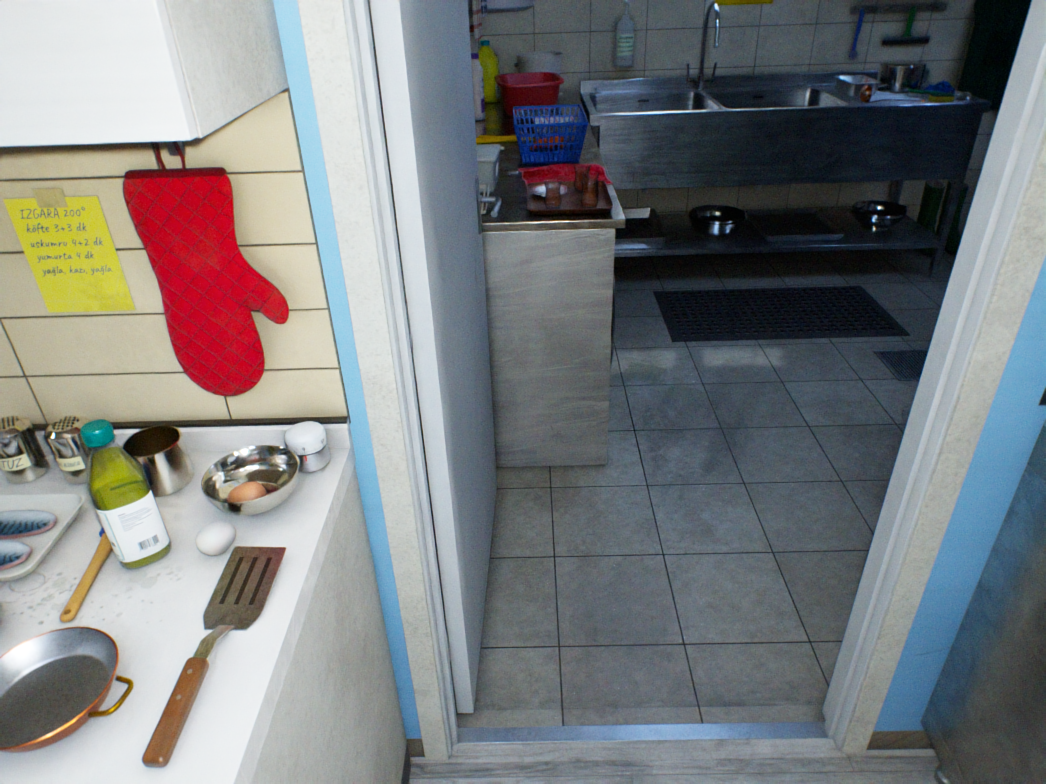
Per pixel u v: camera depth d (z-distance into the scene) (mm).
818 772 1599
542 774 1614
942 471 1218
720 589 2060
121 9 593
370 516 1285
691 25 3839
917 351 3198
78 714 762
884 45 3885
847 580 2074
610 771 1615
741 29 3848
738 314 3559
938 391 1179
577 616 1993
